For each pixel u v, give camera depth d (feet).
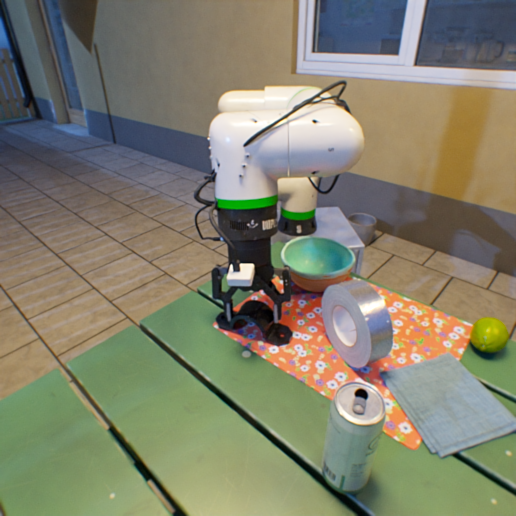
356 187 8.279
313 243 2.740
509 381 1.882
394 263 7.179
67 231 8.491
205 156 11.544
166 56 10.955
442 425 1.659
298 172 1.801
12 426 1.689
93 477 1.491
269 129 1.703
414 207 7.526
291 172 1.801
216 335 2.199
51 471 1.512
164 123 12.367
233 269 1.819
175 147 12.464
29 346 5.344
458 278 6.729
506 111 5.838
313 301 2.458
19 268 7.157
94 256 7.518
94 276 6.895
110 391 1.855
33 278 6.867
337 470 1.341
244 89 9.389
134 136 14.039
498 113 5.921
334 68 7.728
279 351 2.077
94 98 15.074
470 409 1.729
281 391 1.850
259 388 1.868
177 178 11.487
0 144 15.562
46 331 5.616
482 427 1.649
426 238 7.611
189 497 1.424
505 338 1.957
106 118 15.020
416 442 1.602
